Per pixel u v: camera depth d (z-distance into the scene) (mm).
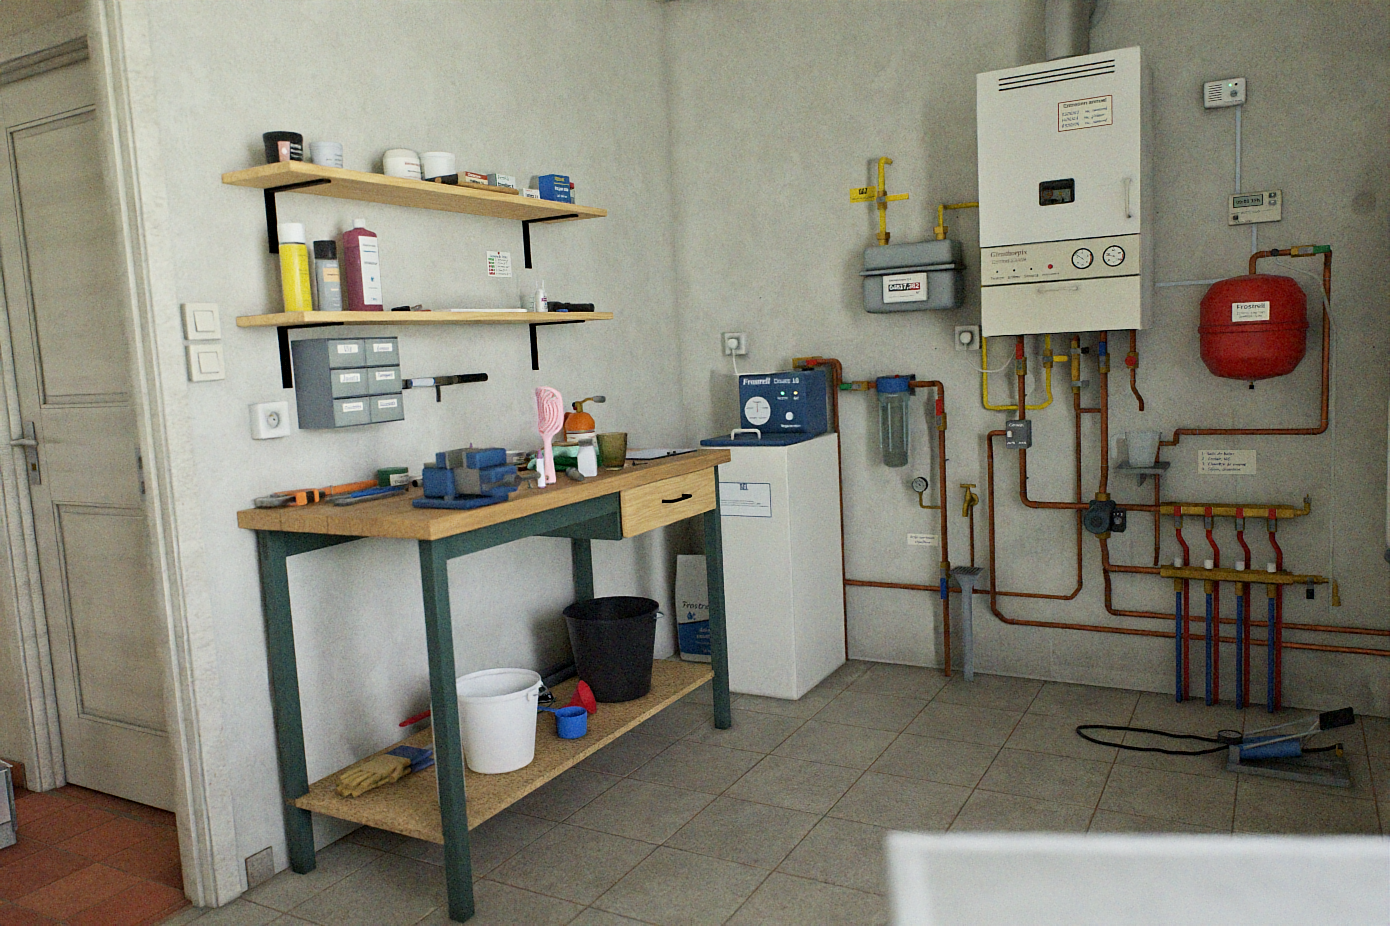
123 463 2753
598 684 2987
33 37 2595
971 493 3602
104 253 2686
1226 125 3093
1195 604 3298
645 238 3874
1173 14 3125
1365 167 2938
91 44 2168
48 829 2791
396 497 2466
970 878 839
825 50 3668
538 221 3231
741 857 2443
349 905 2319
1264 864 837
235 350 2371
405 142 2819
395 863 2502
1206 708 3225
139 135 2155
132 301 2189
